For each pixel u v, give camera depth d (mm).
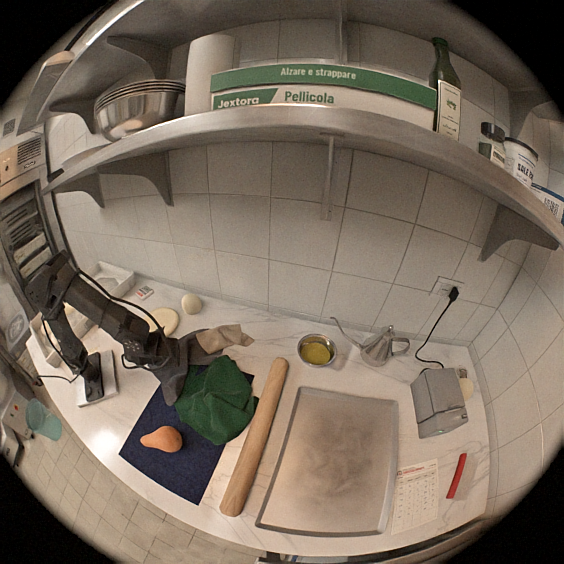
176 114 314
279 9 144
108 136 258
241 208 564
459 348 580
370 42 196
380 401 448
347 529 168
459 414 296
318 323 710
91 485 353
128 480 208
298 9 141
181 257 745
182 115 342
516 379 264
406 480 249
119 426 325
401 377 516
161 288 817
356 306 653
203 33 219
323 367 562
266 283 701
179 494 224
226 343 598
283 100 202
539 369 173
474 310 511
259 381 517
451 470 221
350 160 412
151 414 382
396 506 192
